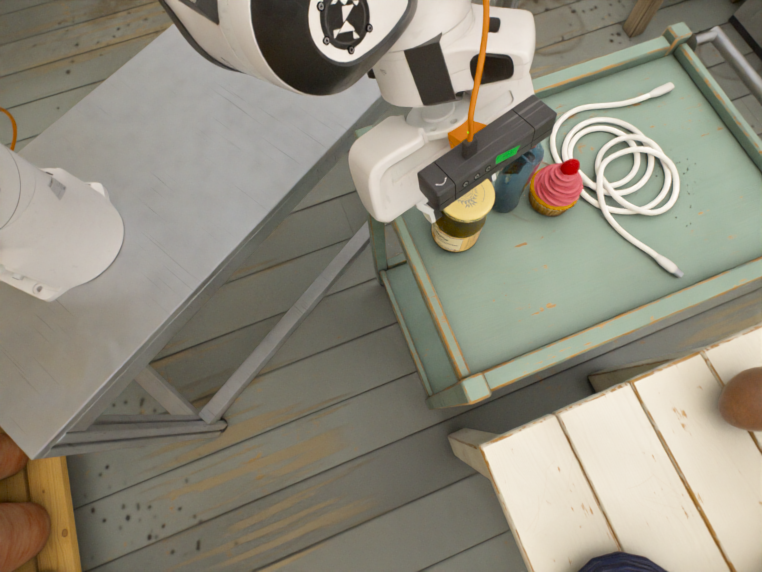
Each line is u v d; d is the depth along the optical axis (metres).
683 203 0.562
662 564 0.402
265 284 1.224
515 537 0.418
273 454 1.084
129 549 1.022
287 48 0.235
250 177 0.651
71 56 1.483
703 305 1.196
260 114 0.686
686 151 0.587
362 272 1.233
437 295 0.526
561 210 0.530
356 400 1.124
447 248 0.525
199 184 0.648
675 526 0.412
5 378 0.561
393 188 0.395
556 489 0.422
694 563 0.402
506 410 1.113
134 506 1.050
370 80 0.705
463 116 0.374
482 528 1.030
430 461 1.077
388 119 0.394
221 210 0.634
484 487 1.058
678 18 1.518
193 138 0.673
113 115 0.687
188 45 0.731
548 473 0.427
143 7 1.550
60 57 1.482
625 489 0.422
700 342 1.164
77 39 1.507
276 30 0.229
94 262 0.588
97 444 0.635
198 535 1.030
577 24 1.512
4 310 0.589
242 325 1.187
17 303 0.592
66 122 0.684
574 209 0.561
